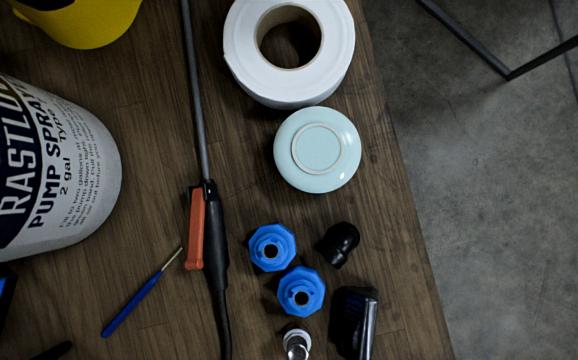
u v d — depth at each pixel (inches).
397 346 20.64
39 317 20.99
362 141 20.87
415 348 20.62
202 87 21.08
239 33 18.96
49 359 16.11
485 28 57.07
